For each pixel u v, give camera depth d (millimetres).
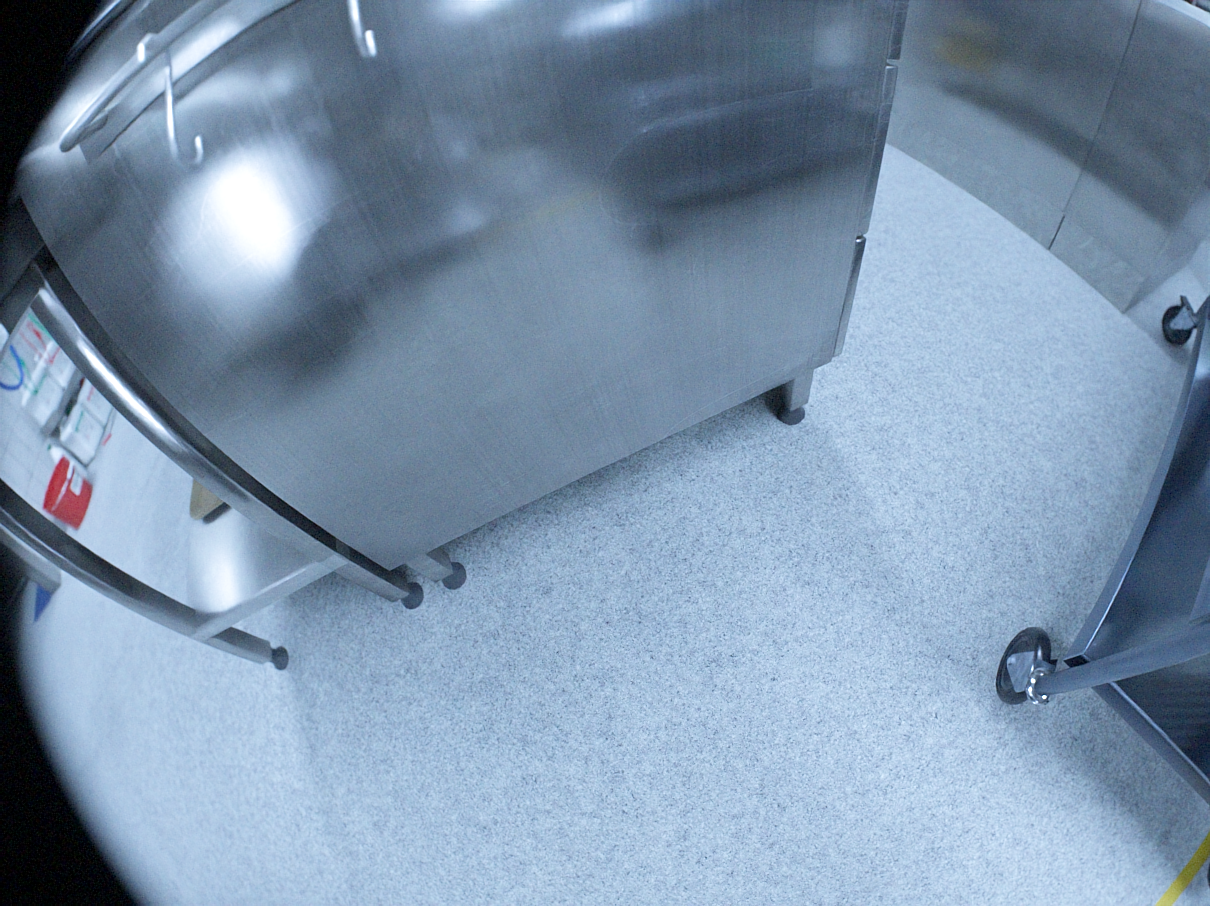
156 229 136
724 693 629
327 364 313
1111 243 1048
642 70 294
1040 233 1275
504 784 527
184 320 191
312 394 320
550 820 503
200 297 194
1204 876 328
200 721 436
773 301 583
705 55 307
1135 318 1124
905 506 799
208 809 324
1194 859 360
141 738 327
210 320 211
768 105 370
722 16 284
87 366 129
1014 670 561
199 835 271
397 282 310
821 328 681
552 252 378
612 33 259
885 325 1047
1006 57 1012
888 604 703
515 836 481
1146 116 760
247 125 151
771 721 606
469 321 379
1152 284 1133
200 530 464
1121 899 362
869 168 491
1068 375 980
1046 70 932
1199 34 500
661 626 684
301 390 310
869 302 1090
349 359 326
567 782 540
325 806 435
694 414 676
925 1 1105
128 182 97
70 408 613
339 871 368
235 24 95
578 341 469
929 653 657
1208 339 821
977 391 945
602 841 493
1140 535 515
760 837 507
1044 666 517
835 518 787
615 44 267
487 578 712
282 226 216
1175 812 432
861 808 528
